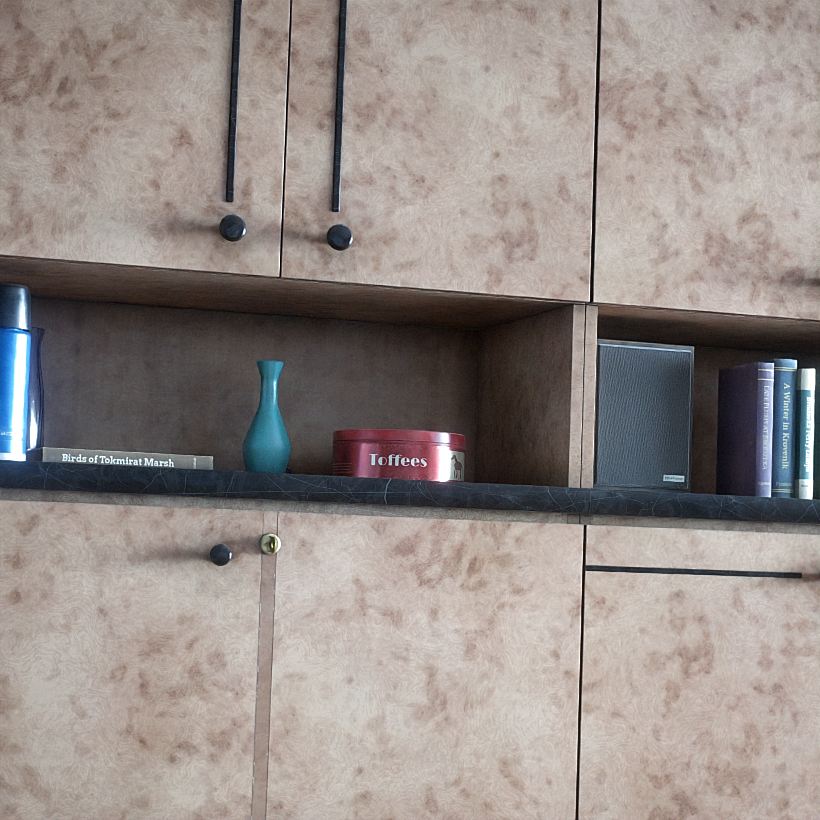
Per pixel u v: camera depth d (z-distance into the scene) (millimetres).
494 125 2798
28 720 2549
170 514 2622
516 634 2763
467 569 2746
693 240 2884
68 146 2609
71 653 2571
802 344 3244
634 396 2960
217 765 2621
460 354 3188
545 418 2916
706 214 2893
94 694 2577
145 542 2609
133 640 2597
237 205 2675
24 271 2713
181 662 2615
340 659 2682
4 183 2580
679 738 2830
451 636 2733
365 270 2726
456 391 3183
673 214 2876
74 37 2620
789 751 2883
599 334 3205
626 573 2820
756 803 2861
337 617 2684
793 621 2897
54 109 2606
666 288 2866
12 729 2542
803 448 2977
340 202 2721
